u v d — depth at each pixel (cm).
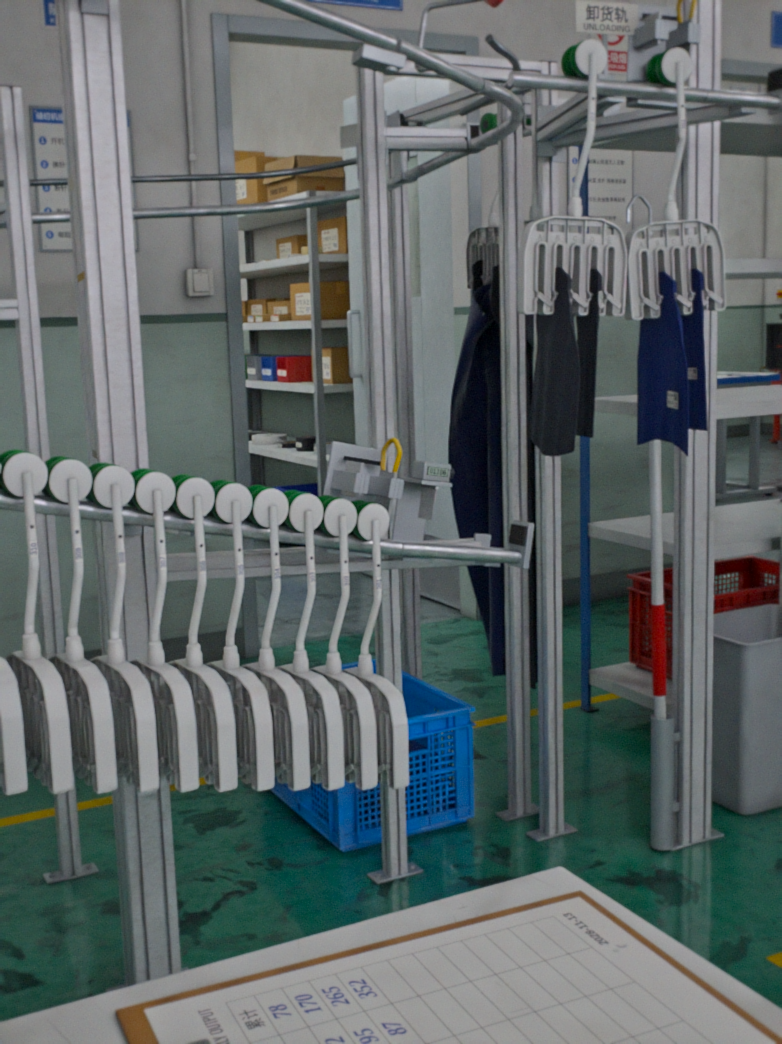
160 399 402.1
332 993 71.3
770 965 216.3
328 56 609.2
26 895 252.5
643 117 229.7
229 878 257.3
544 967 73.4
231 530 174.8
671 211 209.7
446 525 488.4
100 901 248.8
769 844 265.3
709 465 254.7
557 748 269.9
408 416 316.3
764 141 331.3
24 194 237.1
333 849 269.9
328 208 600.3
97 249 190.0
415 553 193.3
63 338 385.1
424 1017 68.6
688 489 252.8
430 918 80.6
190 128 393.0
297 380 601.3
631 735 336.8
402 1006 69.7
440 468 193.2
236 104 725.5
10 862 268.5
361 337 539.1
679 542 257.0
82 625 400.0
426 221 477.6
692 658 260.2
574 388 200.7
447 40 432.3
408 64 231.7
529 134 294.6
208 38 393.8
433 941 76.9
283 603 510.3
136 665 177.0
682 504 253.9
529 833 273.6
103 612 201.6
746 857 259.4
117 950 228.9
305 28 407.6
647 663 354.0
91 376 192.4
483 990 71.1
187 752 166.7
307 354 670.3
